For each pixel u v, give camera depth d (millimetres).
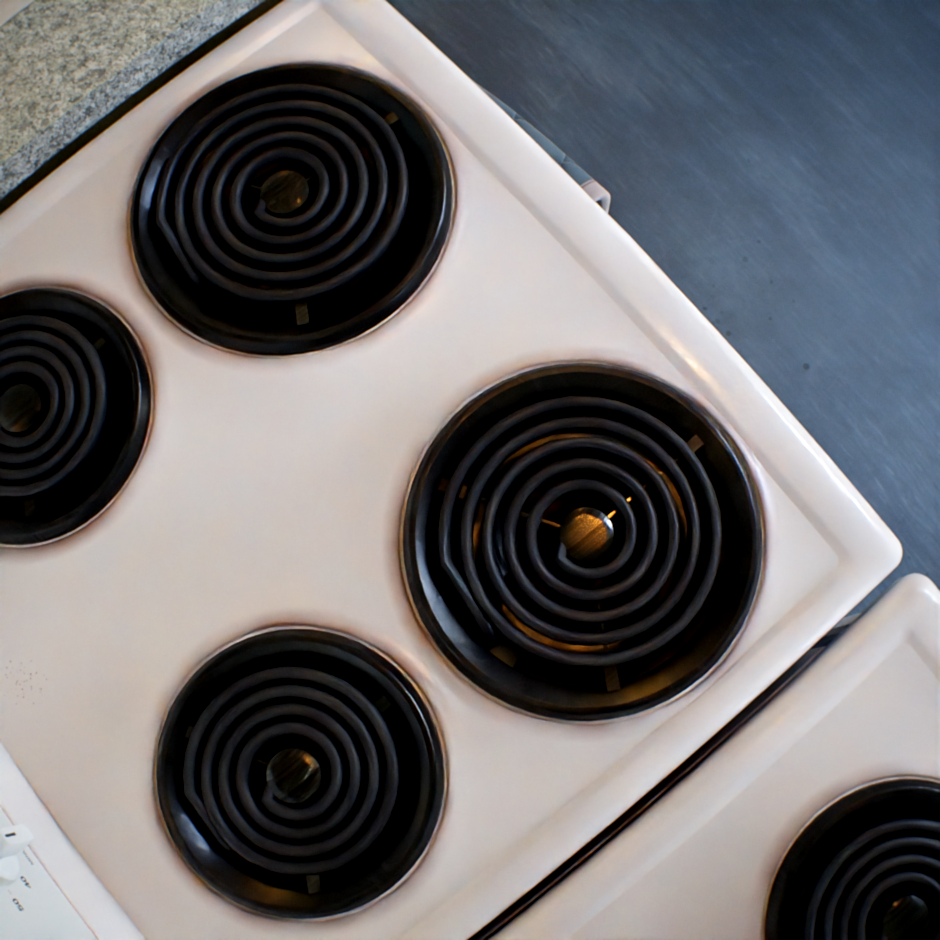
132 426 683
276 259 688
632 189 1626
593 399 663
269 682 680
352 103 704
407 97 722
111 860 651
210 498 684
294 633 658
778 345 1576
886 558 653
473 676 650
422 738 644
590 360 684
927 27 1654
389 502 677
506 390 674
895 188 1608
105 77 702
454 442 673
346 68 719
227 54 733
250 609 672
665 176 1627
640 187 1626
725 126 1637
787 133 1631
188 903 645
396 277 692
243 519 681
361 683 671
